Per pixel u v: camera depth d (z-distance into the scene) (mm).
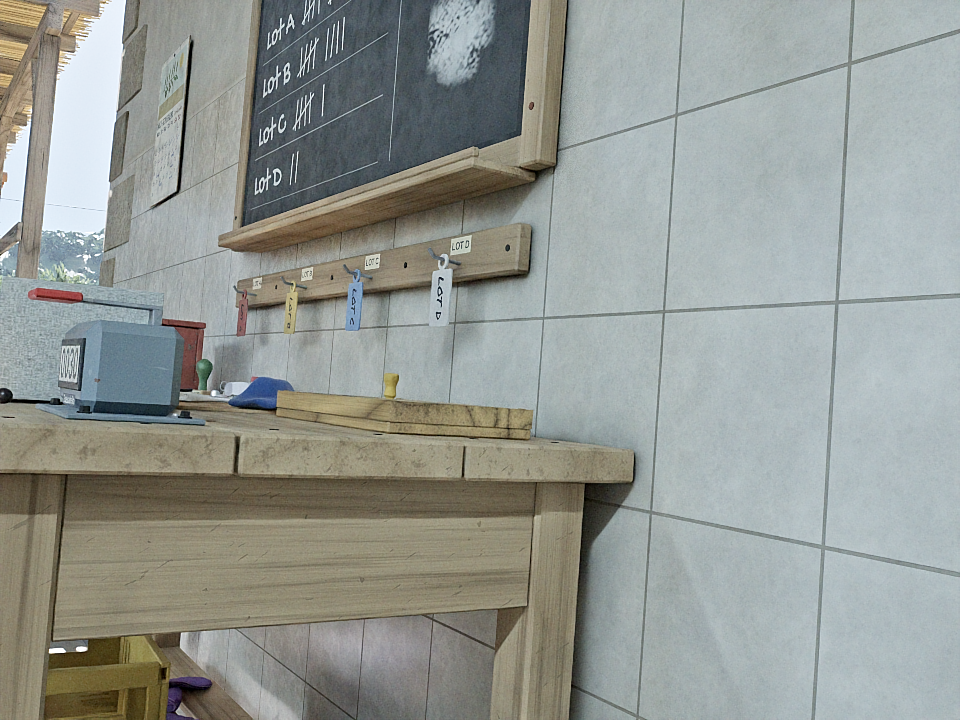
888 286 724
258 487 758
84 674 1119
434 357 1303
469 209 1259
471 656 1161
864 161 751
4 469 625
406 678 1291
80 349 767
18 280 961
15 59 5714
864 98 756
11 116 6109
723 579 836
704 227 893
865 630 714
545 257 1104
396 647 1322
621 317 982
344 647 1460
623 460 927
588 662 978
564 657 924
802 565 767
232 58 2245
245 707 1794
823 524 754
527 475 862
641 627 917
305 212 1502
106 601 694
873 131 747
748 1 871
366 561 811
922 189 707
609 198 1015
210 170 2313
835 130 777
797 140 809
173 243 2551
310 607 783
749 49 865
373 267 1435
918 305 701
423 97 1347
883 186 735
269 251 1903
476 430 939
